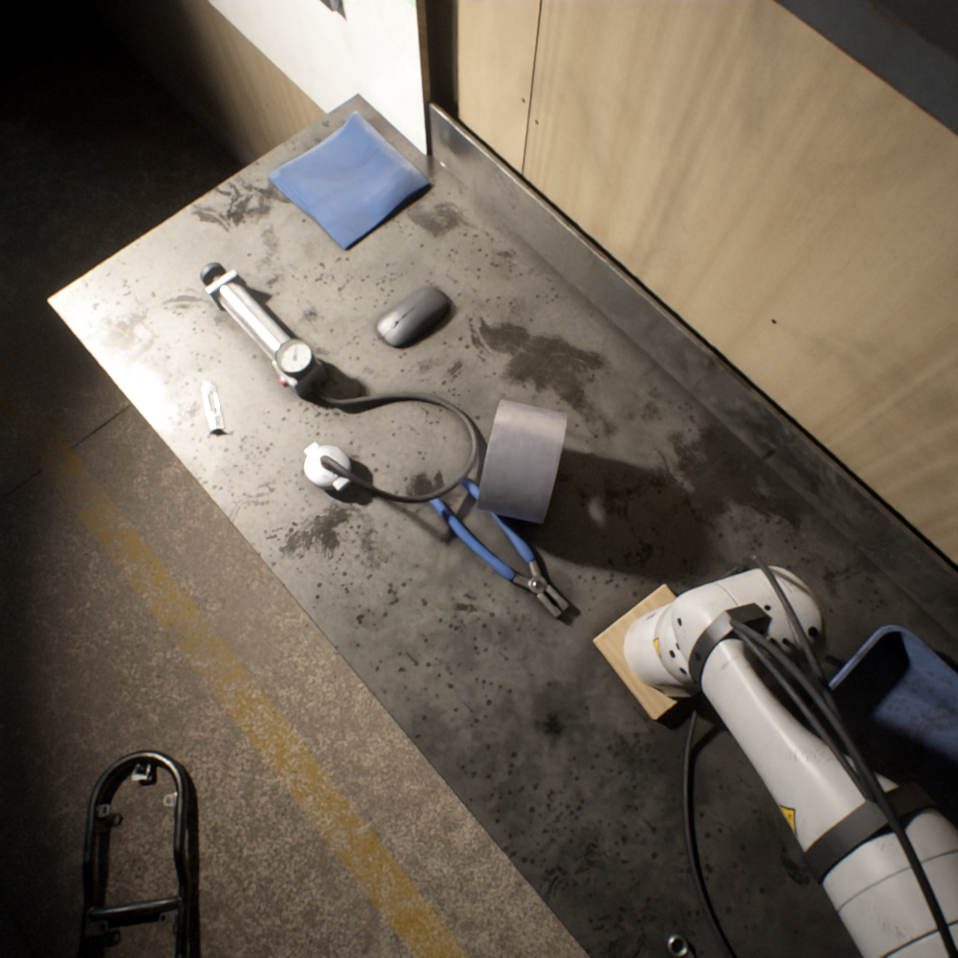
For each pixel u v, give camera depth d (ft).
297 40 3.846
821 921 2.561
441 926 5.101
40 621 5.714
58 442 6.185
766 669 1.755
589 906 2.563
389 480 3.047
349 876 5.190
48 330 6.520
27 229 6.852
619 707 2.776
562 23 2.435
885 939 1.314
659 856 2.617
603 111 2.568
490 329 3.281
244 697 5.560
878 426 2.556
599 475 3.070
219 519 5.998
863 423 2.606
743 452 3.114
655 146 2.484
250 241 3.406
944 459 2.415
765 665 1.627
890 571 2.916
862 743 2.741
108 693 5.553
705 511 3.028
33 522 5.963
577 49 2.462
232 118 6.242
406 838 5.273
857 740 2.744
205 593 5.805
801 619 1.760
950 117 0.862
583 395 3.185
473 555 2.952
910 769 2.715
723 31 1.982
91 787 5.345
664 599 2.850
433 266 3.380
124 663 5.625
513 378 3.205
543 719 2.757
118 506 6.018
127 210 6.938
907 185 1.867
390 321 3.221
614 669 2.820
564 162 2.952
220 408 3.134
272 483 3.034
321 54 3.734
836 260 2.208
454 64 3.092
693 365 3.027
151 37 6.509
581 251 3.110
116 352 3.212
